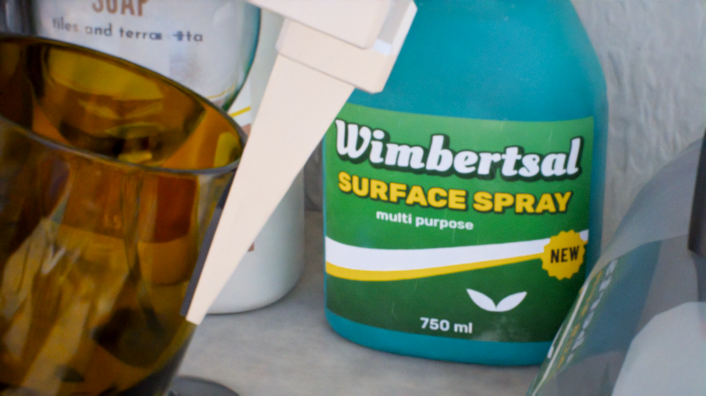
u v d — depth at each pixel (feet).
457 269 2.146
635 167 2.447
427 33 2.057
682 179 1.904
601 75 2.108
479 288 2.151
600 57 2.402
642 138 2.427
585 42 2.089
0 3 2.175
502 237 2.120
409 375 2.183
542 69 2.049
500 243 2.123
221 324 2.299
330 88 1.139
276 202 1.201
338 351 2.237
